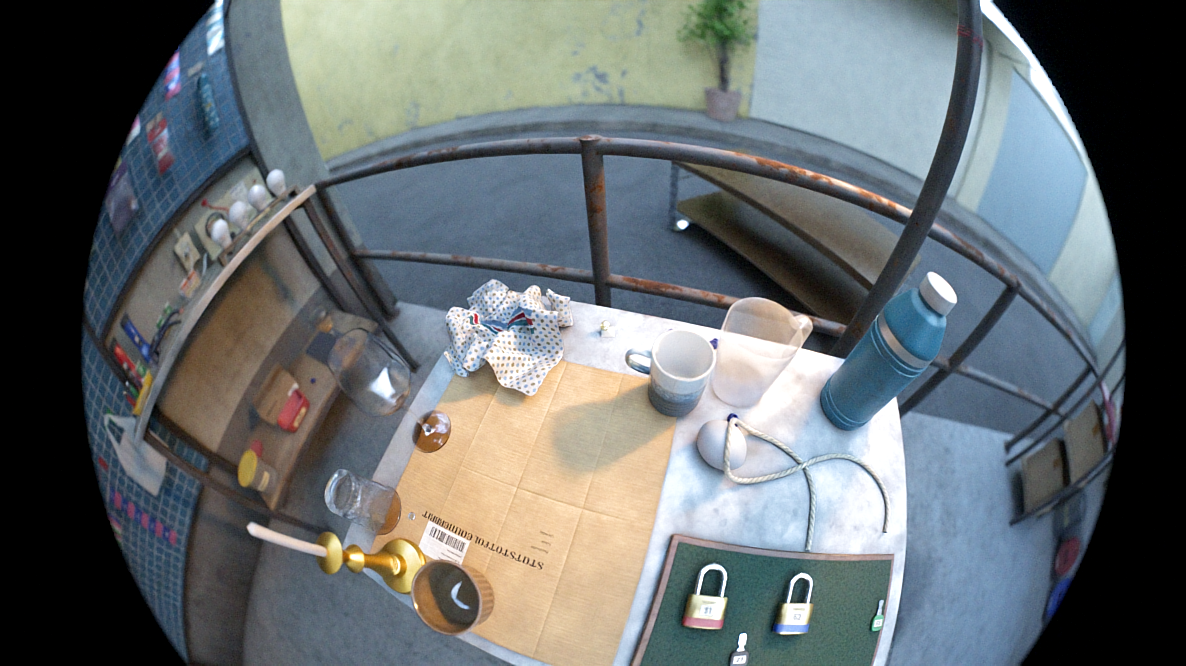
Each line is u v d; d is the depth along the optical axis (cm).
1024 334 111.7
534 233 182.1
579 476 43.0
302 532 78.2
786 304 137.8
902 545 29.6
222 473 56.1
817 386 49.2
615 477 42.7
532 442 46.4
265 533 14.0
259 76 33.1
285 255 82.3
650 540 37.4
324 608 60.8
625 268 156.8
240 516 60.9
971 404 91.8
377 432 107.8
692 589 31.9
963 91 12.8
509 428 47.9
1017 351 103.5
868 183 250.9
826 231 100.7
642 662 26.3
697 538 36.2
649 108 350.3
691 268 154.9
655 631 28.9
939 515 67.5
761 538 35.8
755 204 114.8
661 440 45.6
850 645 21.8
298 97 56.7
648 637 28.5
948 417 91.4
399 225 213.6
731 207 162.9
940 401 97.2
